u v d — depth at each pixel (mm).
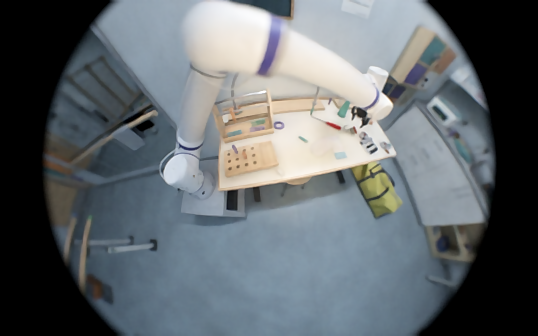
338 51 521
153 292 725
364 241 985
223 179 608
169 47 359
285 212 1222
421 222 883
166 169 463
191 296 779
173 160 482
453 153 496
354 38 425
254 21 107
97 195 1333
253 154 637
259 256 1028
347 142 674
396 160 1347
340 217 1145
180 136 463
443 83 518
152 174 1502
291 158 642
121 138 609
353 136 694
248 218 1210
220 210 648
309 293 807
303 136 703
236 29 108
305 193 1298
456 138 486
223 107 854
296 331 598
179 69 490
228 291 844
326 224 1130
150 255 955
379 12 250
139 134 711
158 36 288
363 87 233
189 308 701
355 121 758
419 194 940
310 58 171
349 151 645
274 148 674
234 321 671
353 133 687
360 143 662
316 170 605
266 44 134
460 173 434
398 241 893
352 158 624
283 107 793
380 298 626
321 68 189
